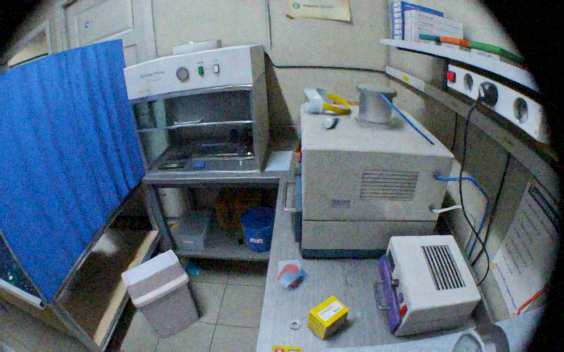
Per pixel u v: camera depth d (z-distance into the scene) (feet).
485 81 0.972
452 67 1.302
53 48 4.672
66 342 4.542
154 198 4.838
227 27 4.494
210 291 5.960
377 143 2.127
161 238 6.744
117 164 4.650
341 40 4.387
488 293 1.760
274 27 4.417
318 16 4.164
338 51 4.531
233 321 5.276
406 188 2.181
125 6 4.327
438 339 0.757
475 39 1.610
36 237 2.705
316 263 2.738
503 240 1.623
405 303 1.794
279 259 2.828
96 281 5.212
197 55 3.383
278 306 2.346
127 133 4.931
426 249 2.136
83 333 3.519
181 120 5.617
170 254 4.497
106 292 4.964
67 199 3.378
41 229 2.790
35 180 2.692
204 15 4.359
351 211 2.386
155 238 6.421
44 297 2.765
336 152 2.092
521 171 1.367
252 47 3.432
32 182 2.628
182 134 5.808
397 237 2.295
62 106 3.022
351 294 2.369
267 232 5.158
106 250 6.067
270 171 4.405
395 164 2.069
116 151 4.566
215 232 6.107
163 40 4.706
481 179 2.025
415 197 2.212
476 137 2.048
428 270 1.924
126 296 5.067
